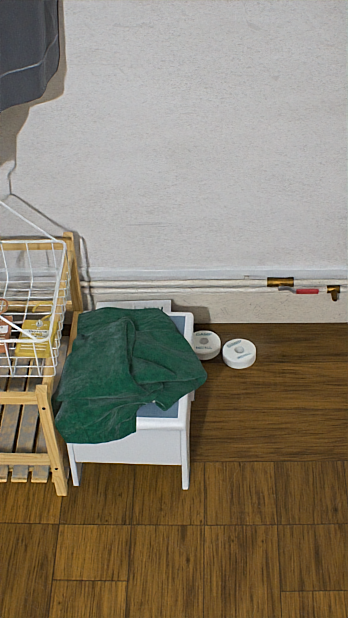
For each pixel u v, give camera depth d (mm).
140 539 1962
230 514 2000
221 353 2343
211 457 2112
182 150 2074
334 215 2188
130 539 1963
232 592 1863
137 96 1980
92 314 2107
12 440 2124
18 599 1864
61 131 2045
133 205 2183
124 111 2007
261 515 1995
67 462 2075
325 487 2041
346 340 2361
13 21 1638
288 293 2341
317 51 1893
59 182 2142
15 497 2048
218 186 2140
